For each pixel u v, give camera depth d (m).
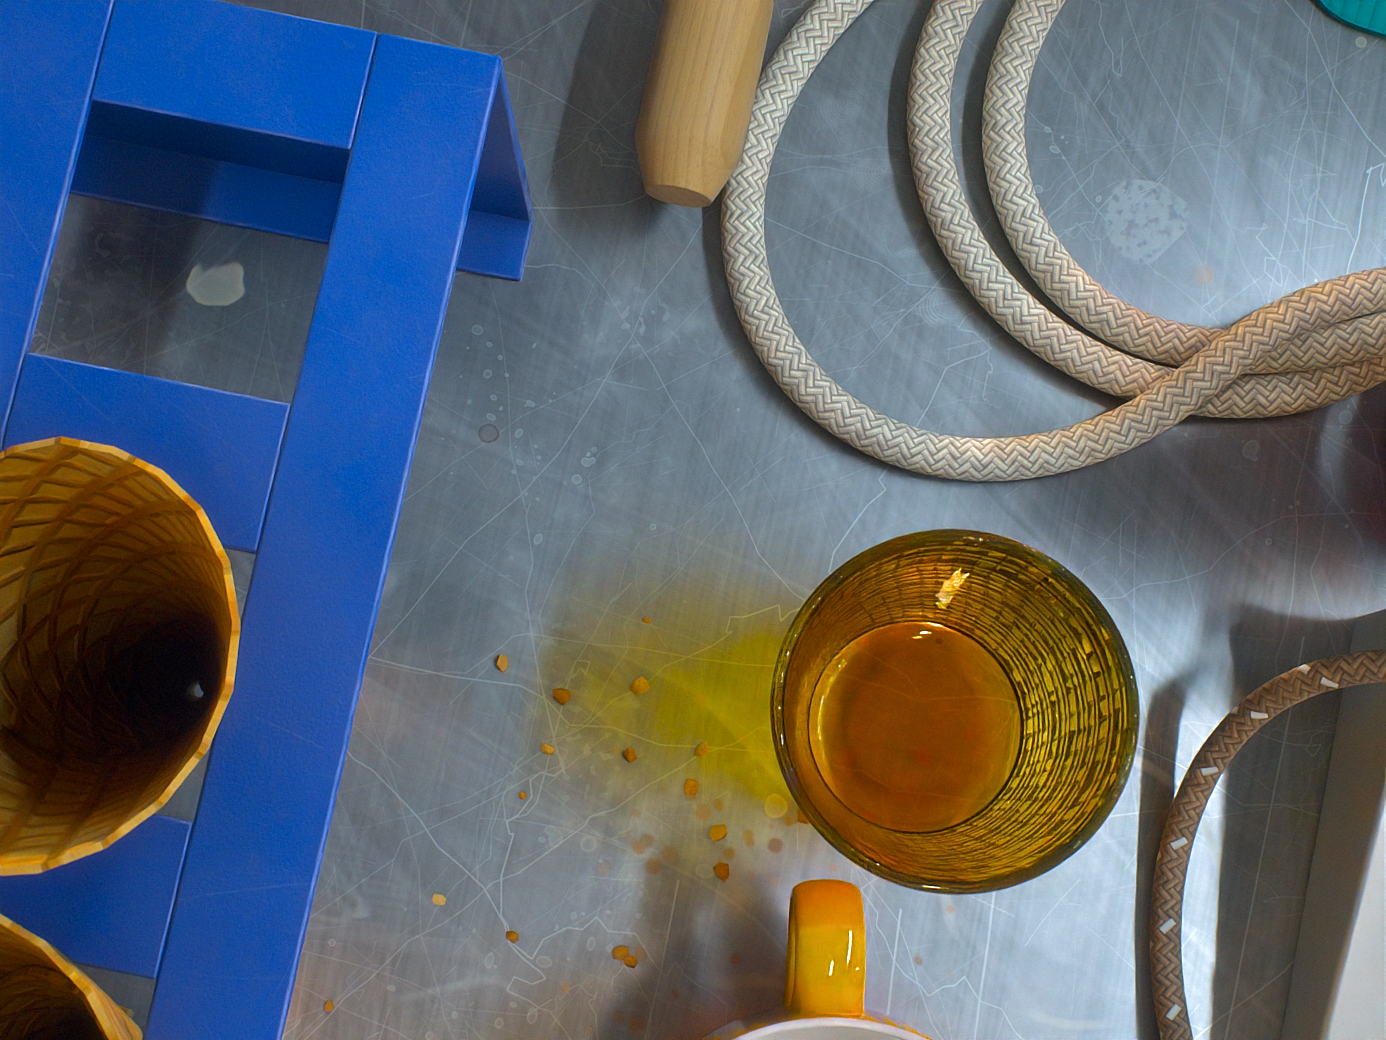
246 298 0.561
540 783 0.544
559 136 0.568
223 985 0.421
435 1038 0.535
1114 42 0.572
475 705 0.547
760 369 0.559
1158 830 0.543
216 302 0.561
